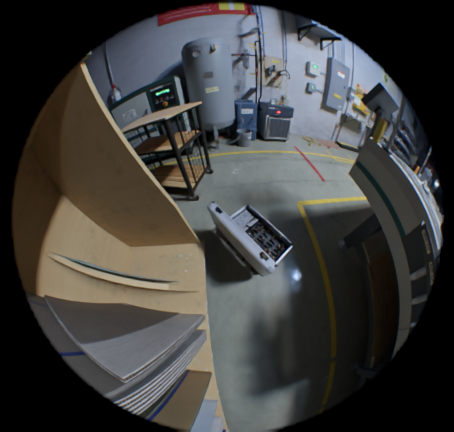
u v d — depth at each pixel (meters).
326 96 1.116
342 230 0.883
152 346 0.177
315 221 0.961
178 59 0.744
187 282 0.676
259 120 1.723
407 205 0.157
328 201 1.067
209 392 0.252
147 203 0.442
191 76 0.802
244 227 0.913
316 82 0.982
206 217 1.057
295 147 1.674
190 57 0.565
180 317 0.489
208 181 1.299
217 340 0.563
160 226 0.596
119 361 0.070
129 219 0.515
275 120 1.439
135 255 0.776
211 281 0.783
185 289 0.450
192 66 0.677
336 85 0.806
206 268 0.833
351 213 0.967
